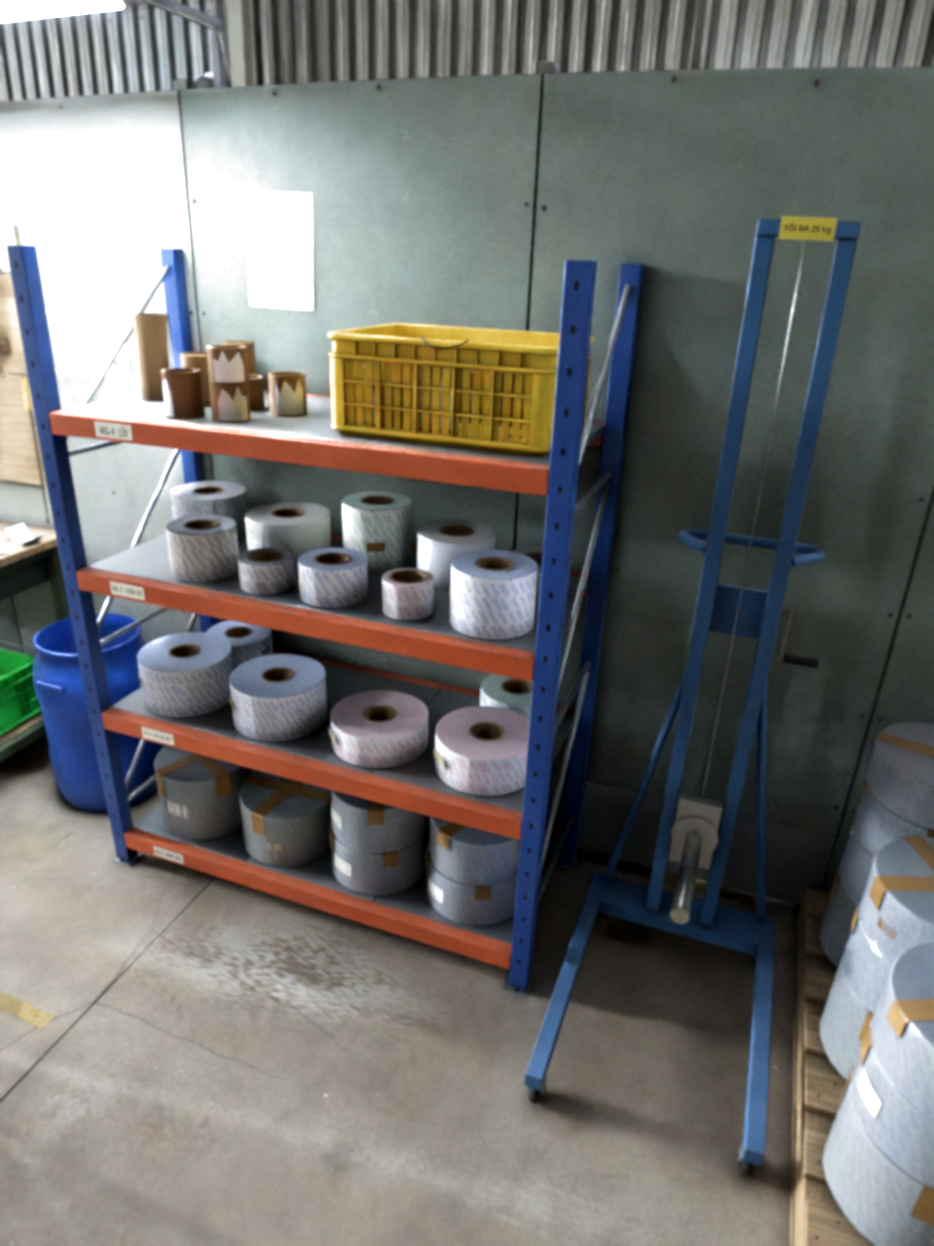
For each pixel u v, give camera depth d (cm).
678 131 178.0
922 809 181.4
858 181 169.9
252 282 227.7
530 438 165.8
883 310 177.5
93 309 249.8
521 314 205.5
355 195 208.4
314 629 194.5
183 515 233.3
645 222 187.5
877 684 209.9
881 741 195.0
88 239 241.0
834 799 226.5
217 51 208.2
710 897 217.9
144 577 212.9
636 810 222.5
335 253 216.2
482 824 199.6
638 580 222.0
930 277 172.0
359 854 226.7
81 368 260.1
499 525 230.2
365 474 238.9
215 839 251.5
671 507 211.2
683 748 203.4
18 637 322.3
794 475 169.5
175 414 192.5
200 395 193.9
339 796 224.5
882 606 202.0
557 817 262.7
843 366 184.6
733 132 174.4
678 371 197.7
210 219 224.9
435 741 226.4
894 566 197.4
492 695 229.0
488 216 199.1
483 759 199.6
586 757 245.4
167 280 232.0
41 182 239.1
